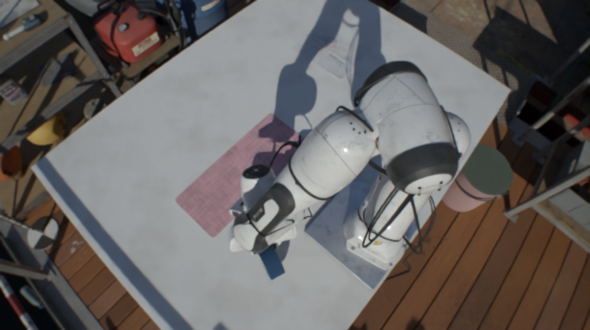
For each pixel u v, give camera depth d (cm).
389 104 46.9
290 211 58.8
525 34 271.1
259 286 101.5
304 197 57.2
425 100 45.5
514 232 191.0
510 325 167.3
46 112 153.1
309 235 107.4
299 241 108.1
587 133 235.9
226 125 126.5
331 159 49.1
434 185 43.9
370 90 50.2
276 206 59.6
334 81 137.8
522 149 217.5
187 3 191.0
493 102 136.8
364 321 167.7
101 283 170.8
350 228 102.8
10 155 169.6
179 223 109.3
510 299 173.5
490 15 279.2
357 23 154.1
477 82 141.3
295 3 158.8
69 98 159.2
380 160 122.2
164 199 112.7
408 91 46.3
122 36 167.0
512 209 189.7
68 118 208.4
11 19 132.5
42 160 117.4
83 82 160.1
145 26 171.5
